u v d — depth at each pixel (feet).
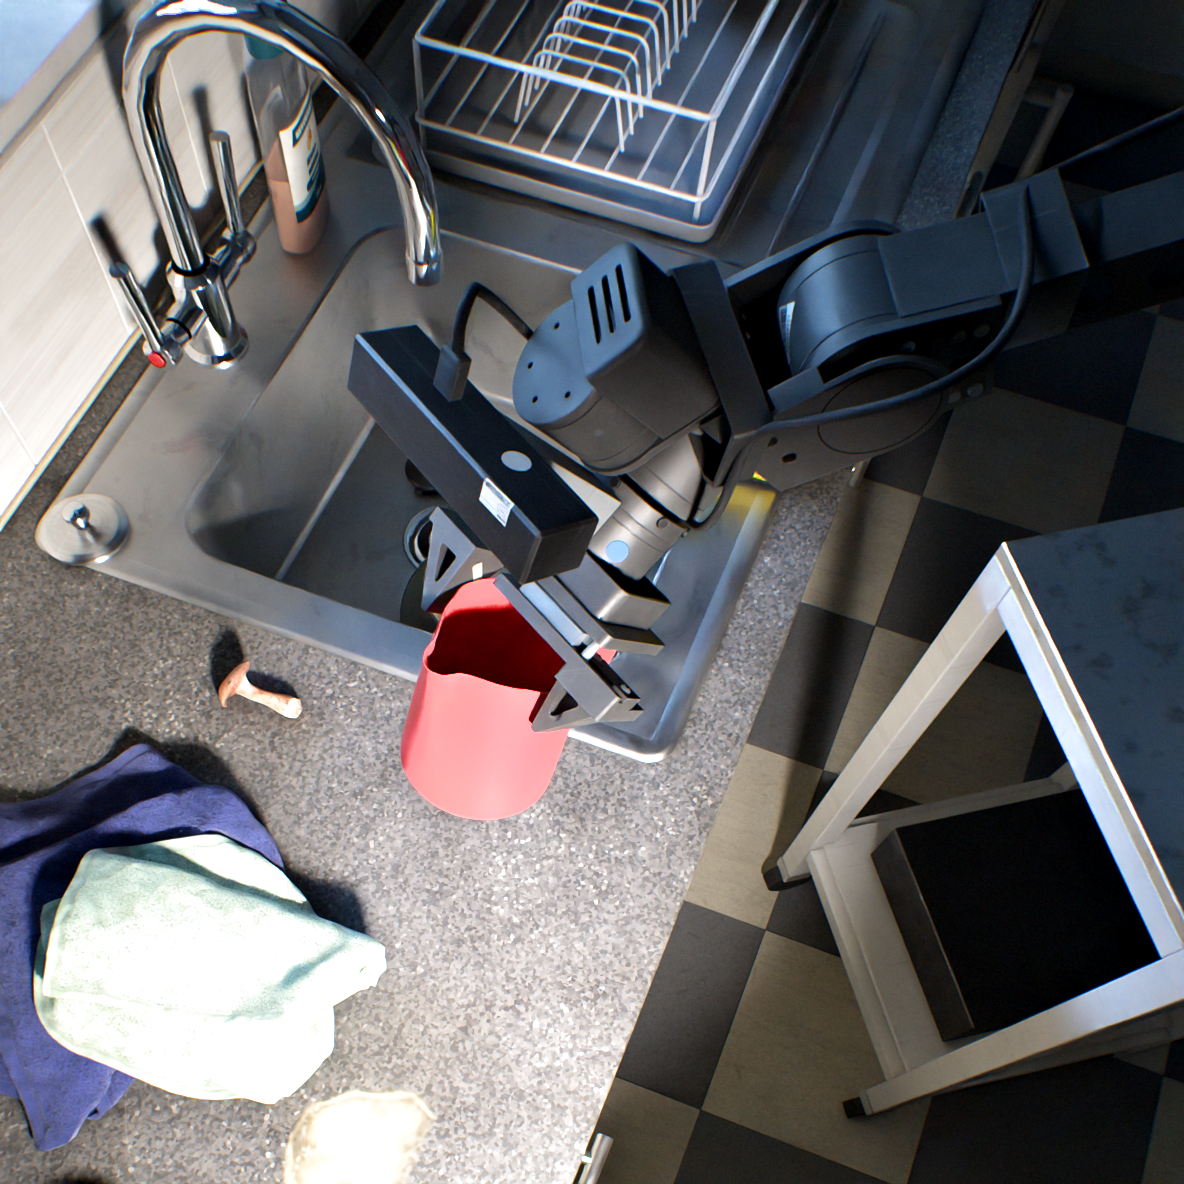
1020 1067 4.642
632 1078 5.289
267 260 3.138
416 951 2.426
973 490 6.531
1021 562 2.956
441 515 1.852
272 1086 2.226
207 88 2.939
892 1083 4.637
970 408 6.749
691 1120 5.221
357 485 3.532
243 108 3.118
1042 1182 5.130
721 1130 5.205
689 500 1.643
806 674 6.082
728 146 3.182
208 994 2.211
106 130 2.650
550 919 2.454
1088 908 4.499
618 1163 5.149
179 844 2.371
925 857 4.574
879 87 3.438
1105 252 1.360
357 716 2.631
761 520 2.823
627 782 2.574
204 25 2.117
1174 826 2.686
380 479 3.541
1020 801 4.670
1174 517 3.011
